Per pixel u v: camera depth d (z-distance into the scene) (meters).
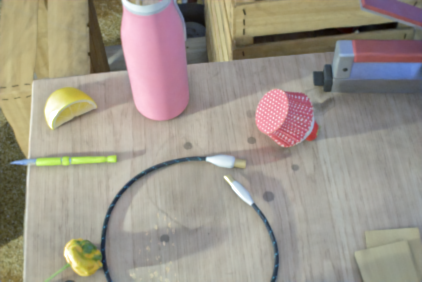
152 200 0.801
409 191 0.796
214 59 1.493
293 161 0.823
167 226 0.783
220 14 1.190
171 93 0.811
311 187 0.804
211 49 1.571
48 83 0.898
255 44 1.048
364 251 0.748
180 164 0.826
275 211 0.789
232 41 1.055
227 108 0.867
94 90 0.889
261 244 0.767
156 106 0.827
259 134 0.845
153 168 0.818
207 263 0.757
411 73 0.851
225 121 0.857
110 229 0.783
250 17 0.987
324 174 0.812
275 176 0.813
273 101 0.800
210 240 0.772
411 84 0.856
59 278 0.752
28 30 1.368
